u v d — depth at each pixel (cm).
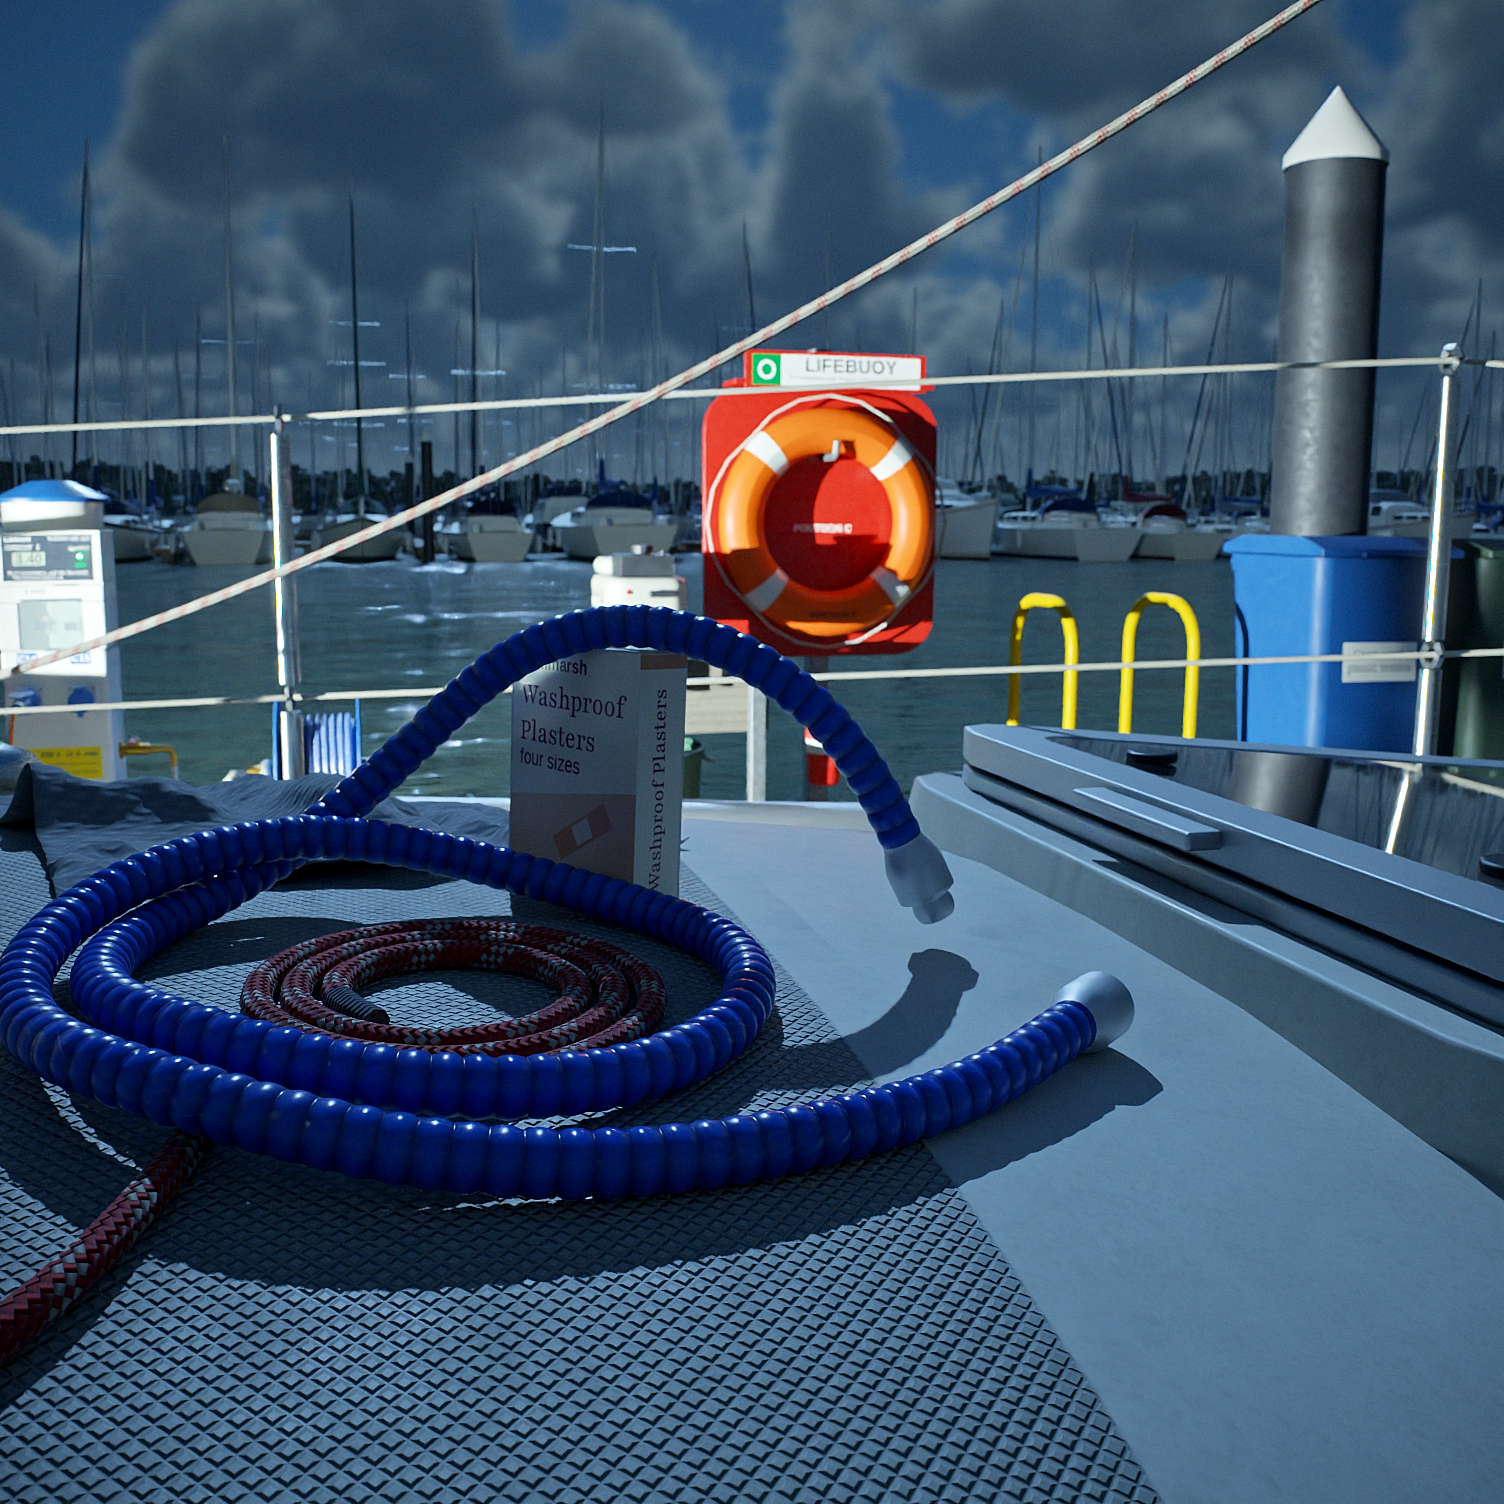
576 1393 27.9
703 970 50.2
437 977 48.0
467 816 74.0
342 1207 33.1
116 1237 29.7
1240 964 51.8
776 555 418.9
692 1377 28.6
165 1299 29.2
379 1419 26.7
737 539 404.1
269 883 53.6
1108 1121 40.7
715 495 411.4
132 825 66.6
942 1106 37.9
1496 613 431.2
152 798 68.6
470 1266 31.3
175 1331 28.3
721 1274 31.9
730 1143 34.7
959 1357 29.9
